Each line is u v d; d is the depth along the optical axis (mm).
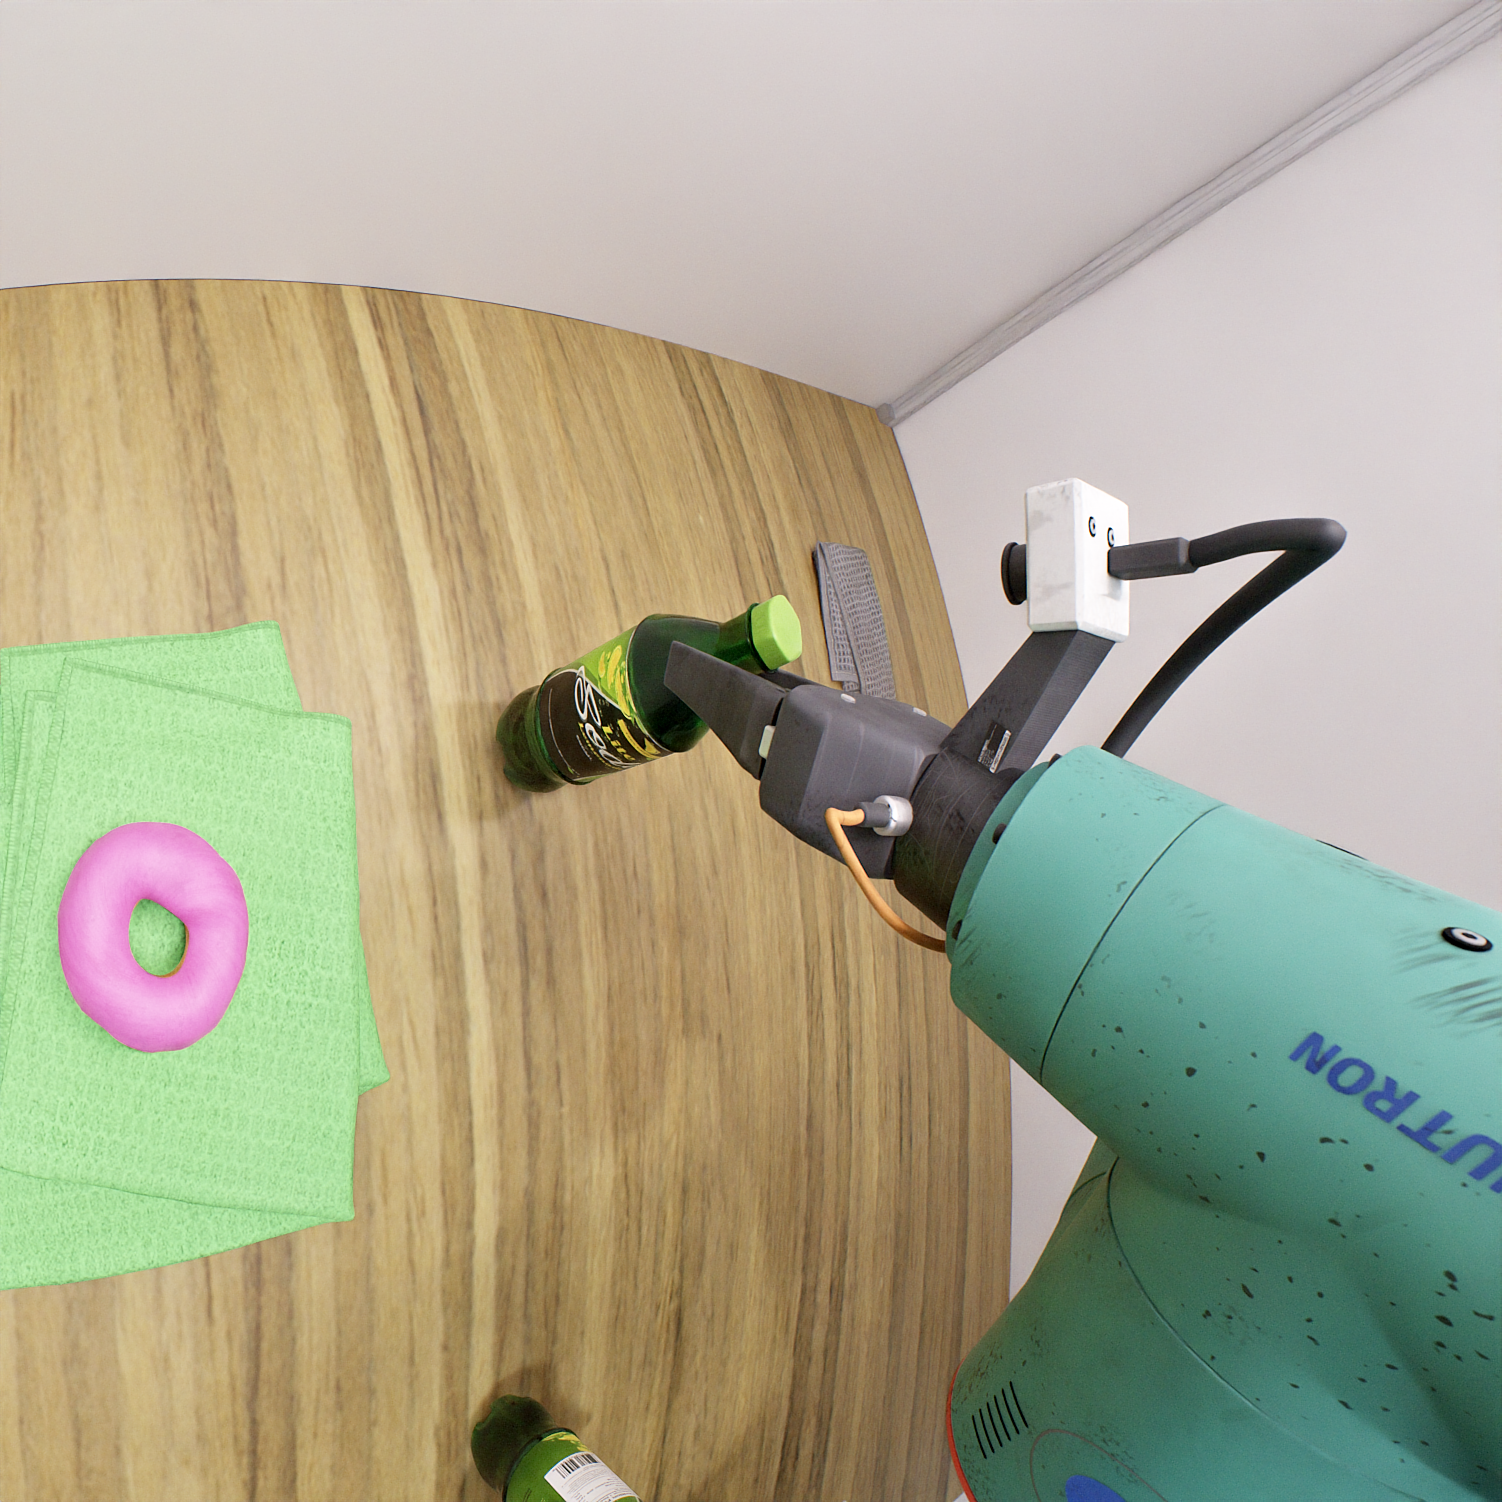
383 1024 404
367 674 441
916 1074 382
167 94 345
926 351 405
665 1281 366
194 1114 366
